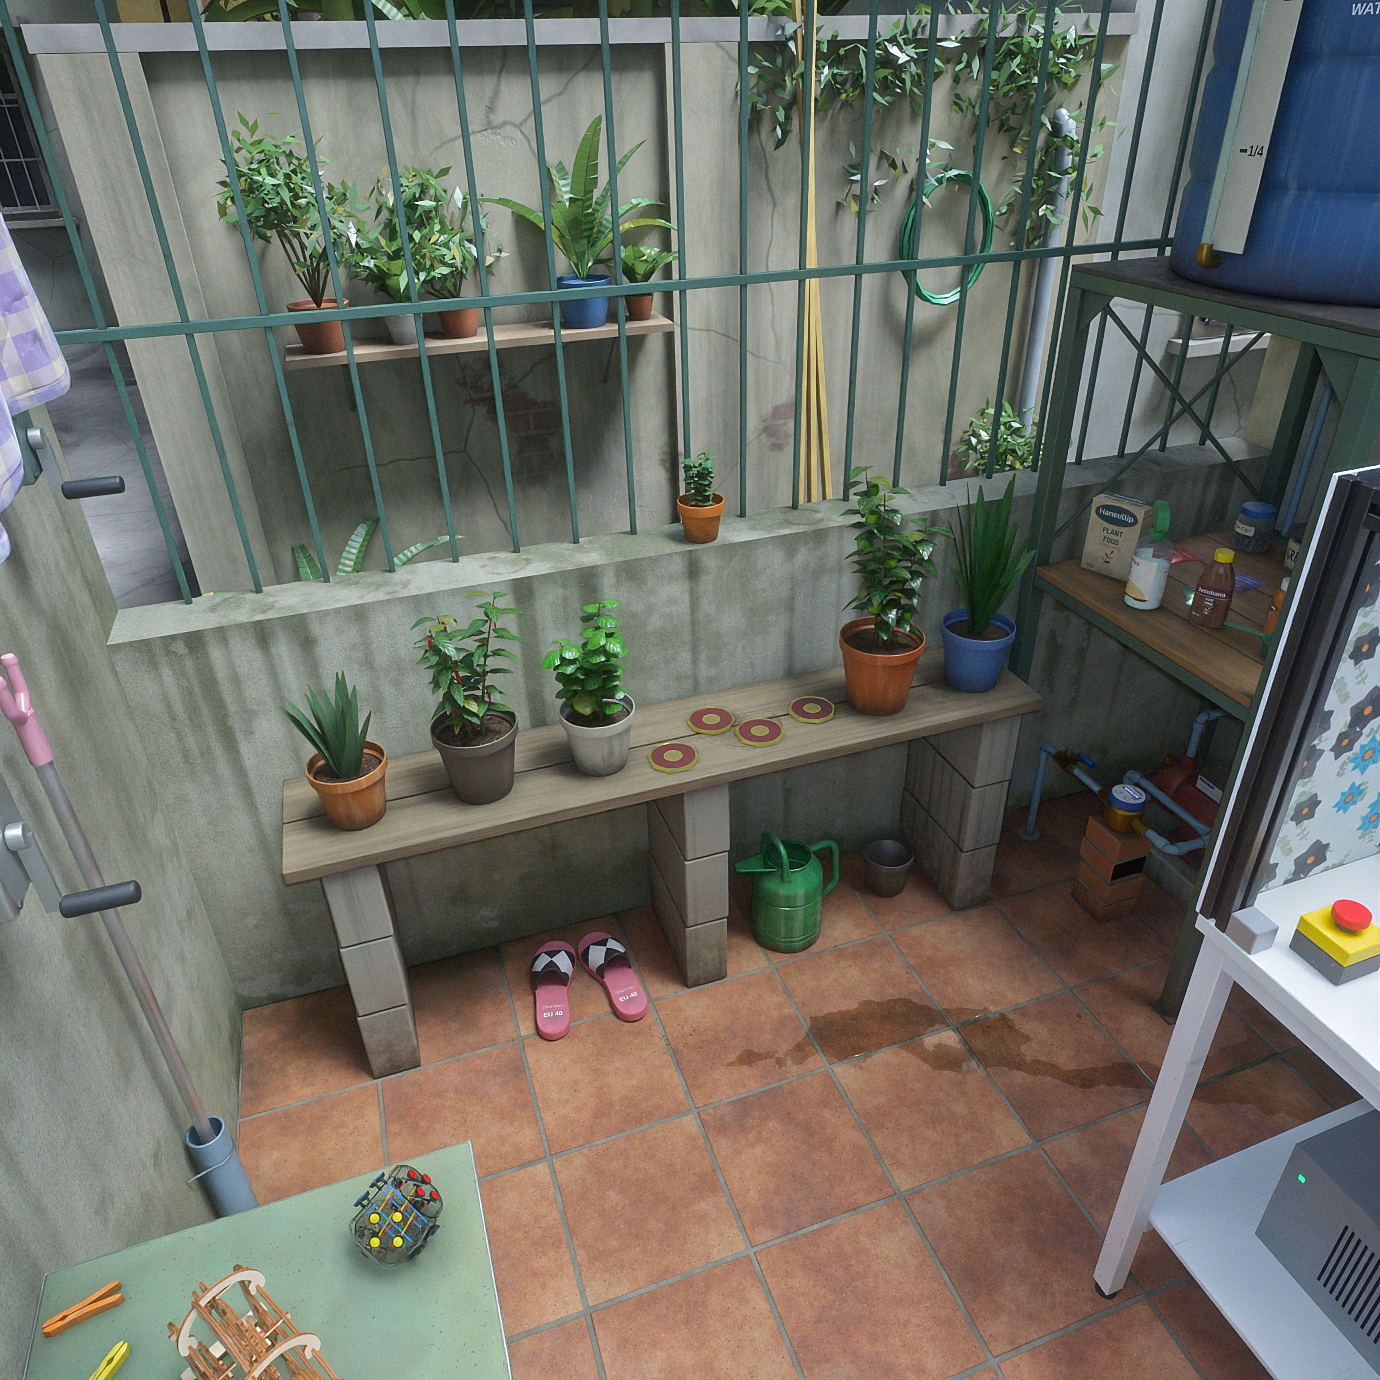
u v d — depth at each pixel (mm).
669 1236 1799
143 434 6228
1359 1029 1118
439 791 1964
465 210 3016
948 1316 1670
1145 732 2856
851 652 2084
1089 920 2443
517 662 2074
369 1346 985
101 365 7897
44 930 1263
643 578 2078
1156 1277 1715
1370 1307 1363
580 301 3140
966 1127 1970
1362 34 1451
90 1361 980
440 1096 2061
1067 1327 1652
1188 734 2925
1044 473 2228
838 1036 2165
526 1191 1880
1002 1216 1814
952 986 2276
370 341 3121
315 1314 1012
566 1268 1755
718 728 2117
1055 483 2228
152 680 1840
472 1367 966
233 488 1842
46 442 1335
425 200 2881
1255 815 1160
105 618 1808
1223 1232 1549
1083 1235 1780
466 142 1700
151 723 1878
